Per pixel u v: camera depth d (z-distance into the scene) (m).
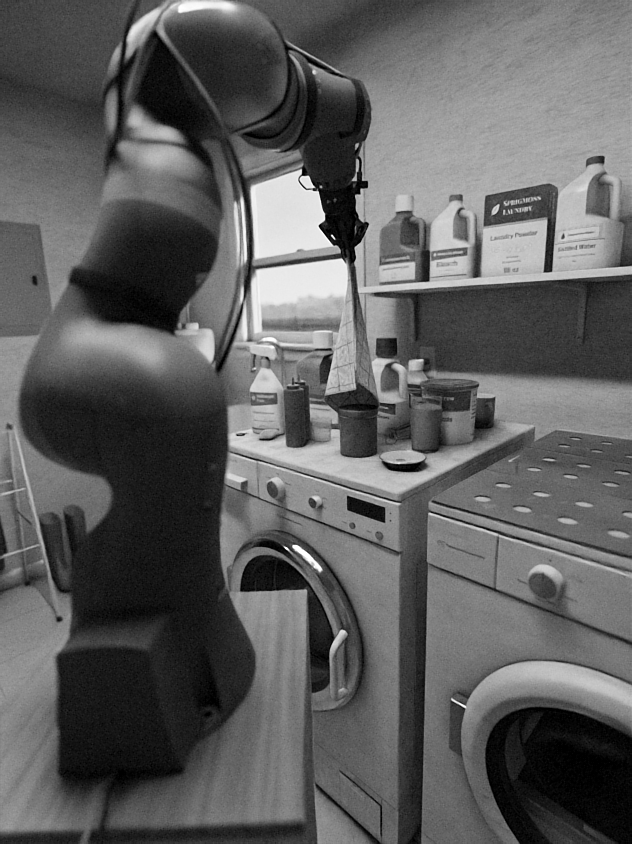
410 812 1.188
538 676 0.774
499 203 1.410
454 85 1.586
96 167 2.504
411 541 1.010
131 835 0.432
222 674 0.547
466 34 1.530
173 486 0.467
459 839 1.013
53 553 2.464
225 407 0.516
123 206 0.494
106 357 0.449
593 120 1.336
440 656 0.958
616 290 1.372
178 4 0.526
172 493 0.469
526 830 0.861
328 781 1.320
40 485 2.519
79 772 0.477
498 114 1.507
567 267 1.269
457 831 1.013
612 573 0.698
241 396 2.752
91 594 0.496
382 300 1.945
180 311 0.585
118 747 0.471
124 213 0.492
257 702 0.565
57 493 2.586
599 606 0.720
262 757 0.495
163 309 0.553
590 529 0.759
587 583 0.726
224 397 0.520
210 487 0.504
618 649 0.716
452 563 0.892
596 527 0.765
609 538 0.728
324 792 1.362
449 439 1.265
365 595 1.077
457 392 1.231
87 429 0.447
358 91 0.825
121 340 0.463
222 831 0.432
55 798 0.459
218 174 2.530
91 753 0.472
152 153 0.508
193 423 0.465
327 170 0.935
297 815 0.436
